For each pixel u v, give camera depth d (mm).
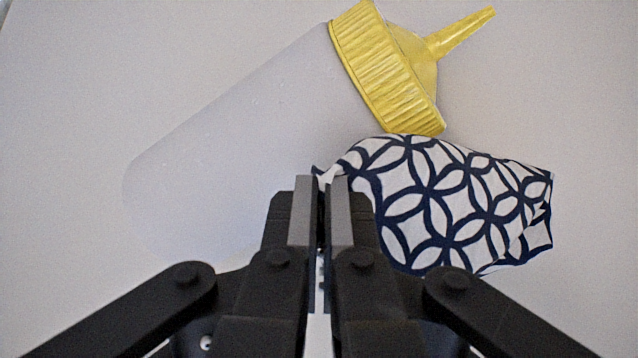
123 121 318
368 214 115
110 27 331
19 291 356
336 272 87
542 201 178
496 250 162
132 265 304
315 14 255
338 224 104
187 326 83
